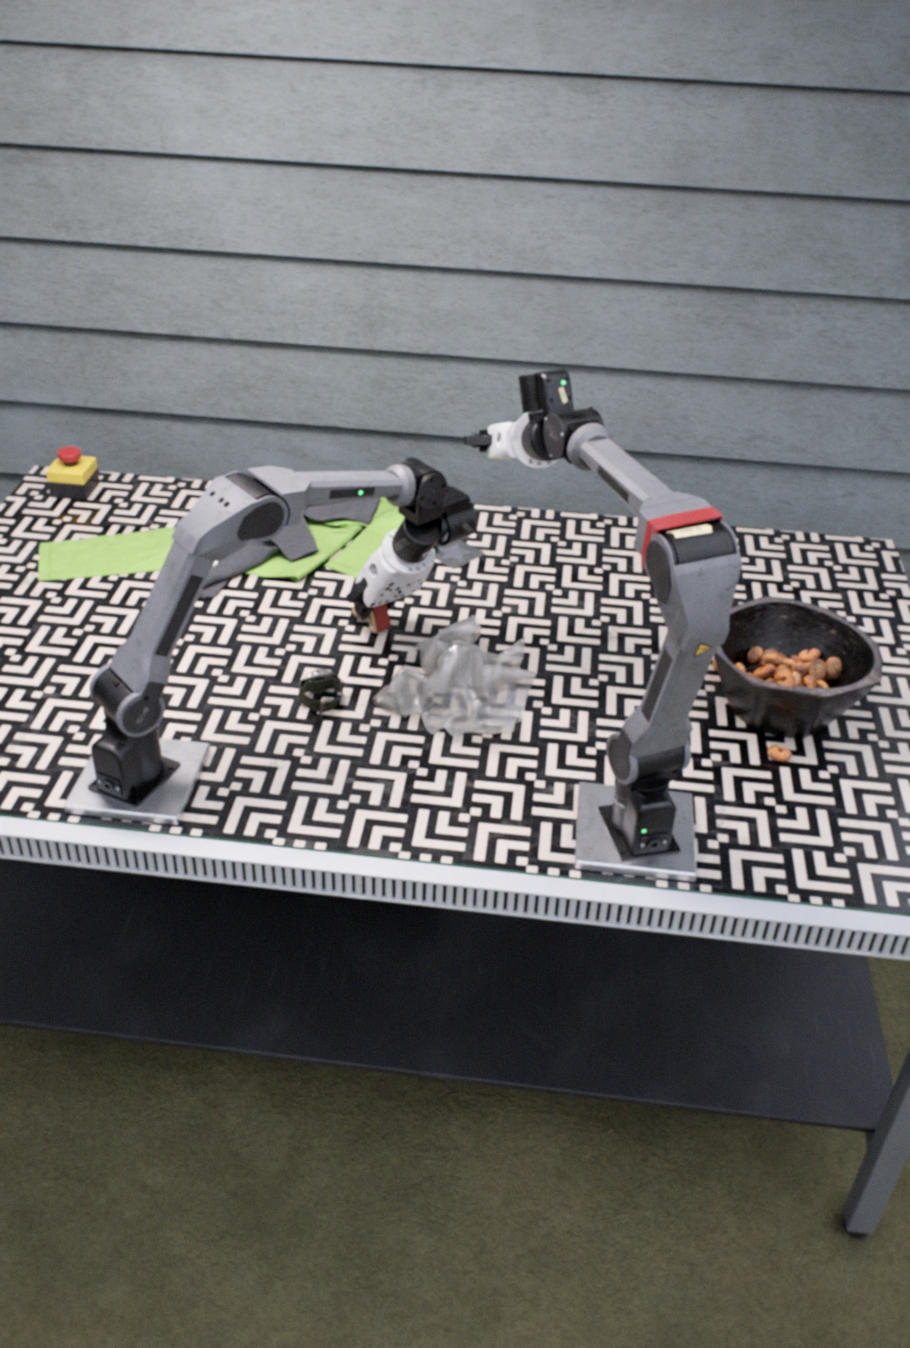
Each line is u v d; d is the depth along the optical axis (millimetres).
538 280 2111
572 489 2335
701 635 1262
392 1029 1881
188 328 2227
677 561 1232
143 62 1975
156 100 2003
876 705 1762
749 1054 1865
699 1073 1834
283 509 1460
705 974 1988
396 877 1461
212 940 2012
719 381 2181
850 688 1611
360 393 2268
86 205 2118
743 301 2091
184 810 1536
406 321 2174
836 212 1987
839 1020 1922
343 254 2112
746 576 2039
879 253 2013
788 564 2075
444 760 1633
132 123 2026
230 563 1984
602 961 2003
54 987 1925
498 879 1464
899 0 1801
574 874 1470
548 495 2347
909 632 1918
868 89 1878
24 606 1898
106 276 2194
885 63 1845
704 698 1763
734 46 1856
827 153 1931
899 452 2211
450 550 2075
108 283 2200
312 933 2031
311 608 1920
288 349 2240
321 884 1486
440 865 1479
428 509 1645
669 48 1867
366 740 1662
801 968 2004
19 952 1979
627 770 1416
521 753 1650
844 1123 1773
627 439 2256
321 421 2306
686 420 2225
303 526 2066
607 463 1363
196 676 1766
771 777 1626
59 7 1934
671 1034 1890
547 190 2020
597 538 2126
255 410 2309
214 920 2047
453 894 1471
